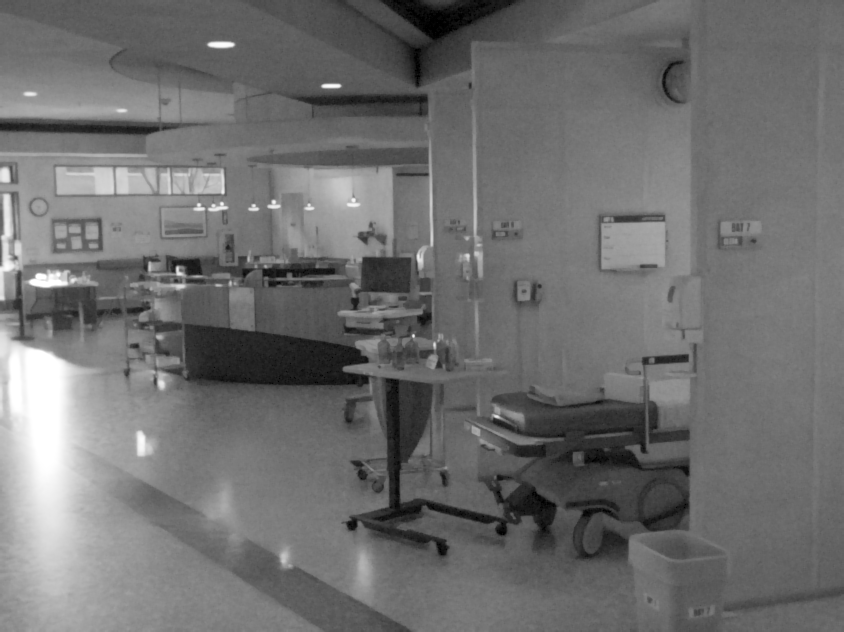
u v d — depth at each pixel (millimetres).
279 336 11297
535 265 7106
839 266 4789
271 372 11363
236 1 5764
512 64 6948
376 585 5154
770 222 4666
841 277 4797
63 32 9919
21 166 19098
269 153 11875
